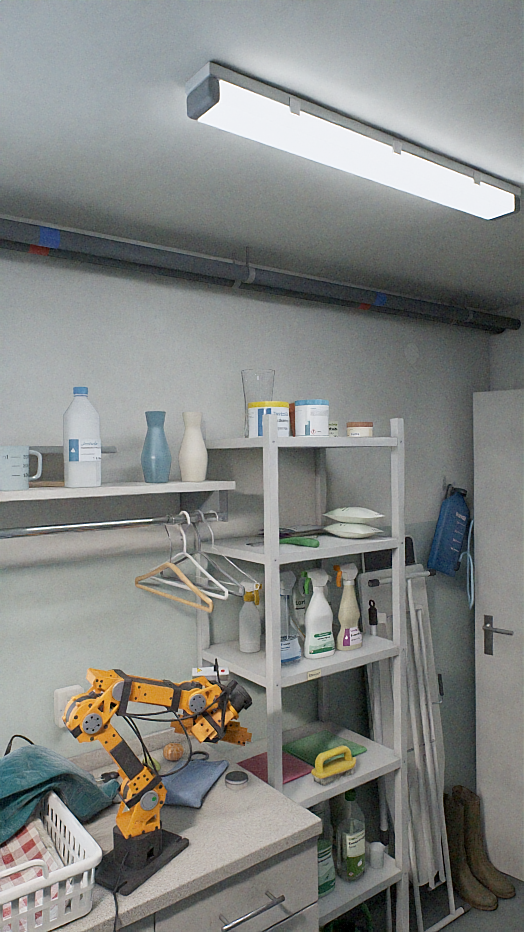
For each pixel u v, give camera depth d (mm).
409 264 2254
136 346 1962
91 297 1877
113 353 1919
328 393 2426
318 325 2394
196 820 1605
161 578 2018
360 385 2525
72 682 1852
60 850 1439
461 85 1157
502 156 1438
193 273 1984
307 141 1229
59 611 1828
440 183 1430
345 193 1630
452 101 1209
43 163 1439
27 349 1771
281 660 1879
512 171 1516
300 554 1831
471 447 2945
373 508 2572
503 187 1564
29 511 1777
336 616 2458
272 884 1531
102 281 1897
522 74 1126
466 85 1157
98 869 1401
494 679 2784
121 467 1936
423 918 2524
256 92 1130
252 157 1425
